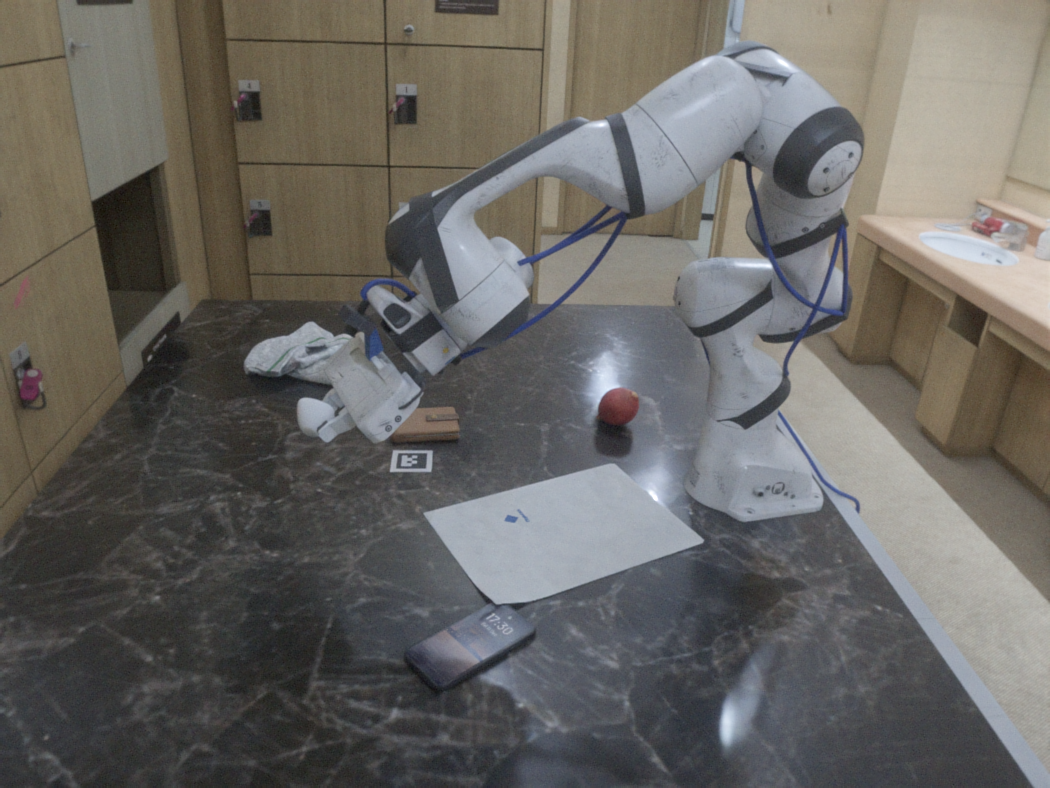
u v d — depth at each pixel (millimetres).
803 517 1235
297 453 1341
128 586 1023
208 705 858
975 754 837
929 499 2842
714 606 1042
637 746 837
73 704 846
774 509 1235
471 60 2247
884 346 3877
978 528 2688
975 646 2169
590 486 1288
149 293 2242
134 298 2238
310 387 1566
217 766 789
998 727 875
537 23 2215
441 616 1004
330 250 2467
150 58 1948
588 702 889
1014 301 2701
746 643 982
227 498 1213
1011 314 2693
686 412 1540
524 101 2308
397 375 902
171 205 2176
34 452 1438
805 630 1007
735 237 4119
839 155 804
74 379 1592
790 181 830
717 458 1227
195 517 1165
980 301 2864
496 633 966
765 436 1204
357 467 1311
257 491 1234
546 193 5705
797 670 944
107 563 1061
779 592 1072
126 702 854
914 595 1080
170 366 1624
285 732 832
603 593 1057
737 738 851
